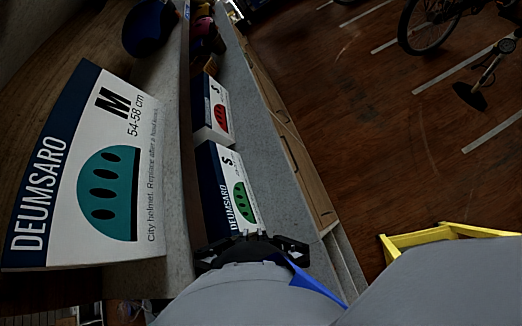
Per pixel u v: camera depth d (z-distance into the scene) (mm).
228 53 833
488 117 878
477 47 1030
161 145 278
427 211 899
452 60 1104
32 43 244
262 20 2433
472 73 1004
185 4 612
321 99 1517
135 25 454
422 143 1045
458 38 1125
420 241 714
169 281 180
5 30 129
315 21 1930
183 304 50
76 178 144
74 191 137
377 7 1611
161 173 253
